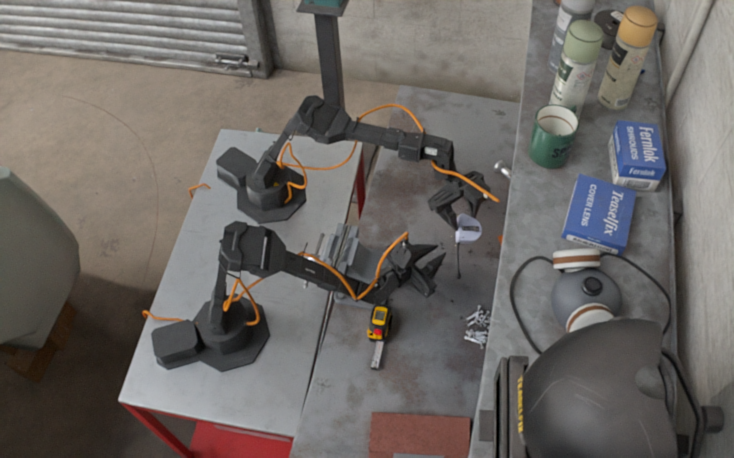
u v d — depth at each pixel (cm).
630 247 106.8
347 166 189.3
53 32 336.9
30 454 216.6
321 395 142.5
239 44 314.8
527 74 132.5
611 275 103.8
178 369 153.1
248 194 178.5
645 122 123.9
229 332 149.9
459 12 278.5
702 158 105.7
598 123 123.9
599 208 108.2
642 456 58.3
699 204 104.4
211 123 312.0
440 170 143.6
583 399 61.4
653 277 103.2
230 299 131.2
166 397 148.8
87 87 332.3
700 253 99.5
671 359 73.6
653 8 143.2
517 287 103.1
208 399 148.5
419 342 149.5
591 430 60.1
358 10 290.9
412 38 297.1
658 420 58.7
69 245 203.1
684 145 117.4
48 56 350.5
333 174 187.7
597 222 106.5
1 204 170.5
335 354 148.3
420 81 318.0
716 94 102.5
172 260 171.8
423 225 168.9
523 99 128.1
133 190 288.8
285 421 145.1
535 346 96.7
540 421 64.5
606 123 123.9
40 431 221.9
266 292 165.4
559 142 111.0
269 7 300.1
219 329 145.7
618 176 111.6
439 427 135.0
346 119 149.0
